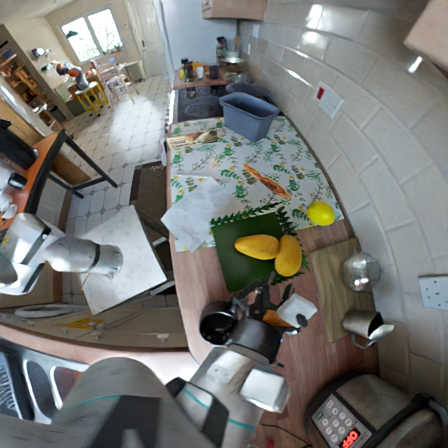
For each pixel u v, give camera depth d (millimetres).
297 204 457
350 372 246
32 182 501
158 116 2016
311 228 430
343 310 320
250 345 149
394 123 202
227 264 390
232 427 62
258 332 165
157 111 2081
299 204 457
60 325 430
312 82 393
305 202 461
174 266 386
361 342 291
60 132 663
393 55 121
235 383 101
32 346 230
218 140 551
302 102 496
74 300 1047
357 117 295
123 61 2218
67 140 755
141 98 2334
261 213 444
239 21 627
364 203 363
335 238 419
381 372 225
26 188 488
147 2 1138
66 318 567
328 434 107
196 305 351
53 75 1366
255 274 382
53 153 607
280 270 339
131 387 55
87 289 500
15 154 425
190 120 606
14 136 386
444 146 117
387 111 206
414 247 214
